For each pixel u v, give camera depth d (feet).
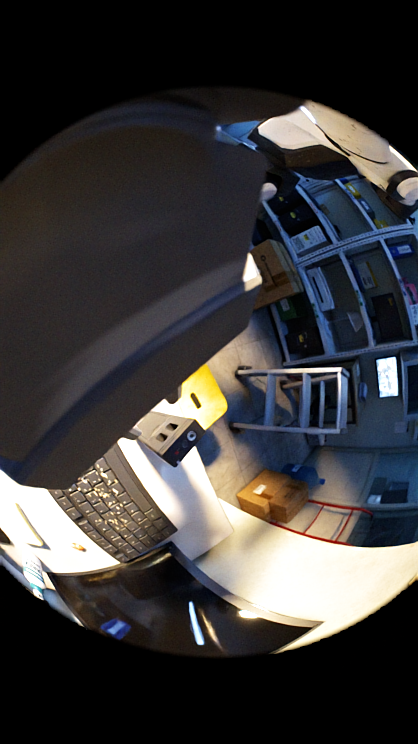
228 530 1.020
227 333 0.203
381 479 4.040
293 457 6.390
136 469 0.765
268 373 4.340
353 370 4.540
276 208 4.359
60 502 0.442
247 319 0.223
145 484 0.776
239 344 5.210
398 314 3.421
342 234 4.199
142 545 0.614
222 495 4.312
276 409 5.923
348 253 4.355
